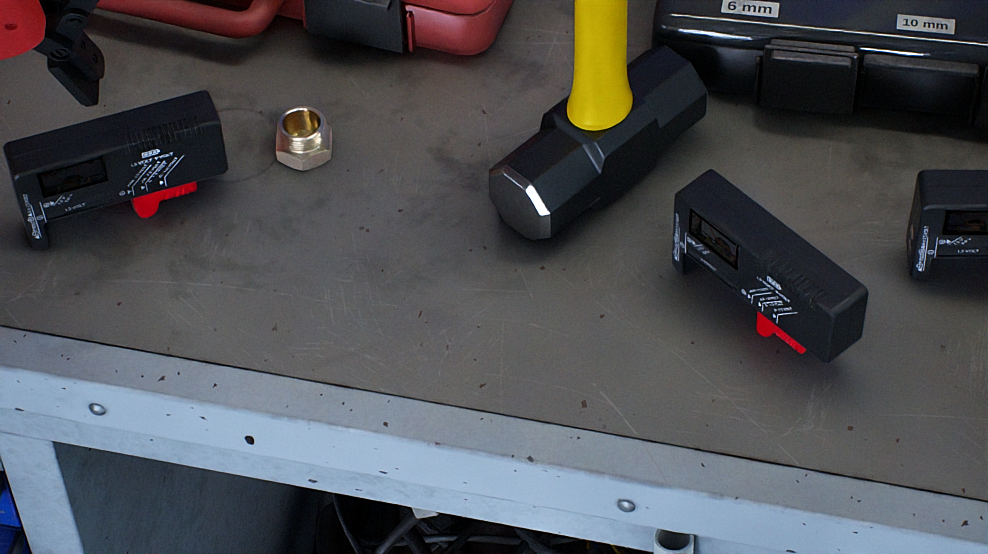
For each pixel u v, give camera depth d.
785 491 1.147
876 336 1.205
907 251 1.231
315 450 1.197
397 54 1.339
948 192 1.184
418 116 1.309
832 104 1.287
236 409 1.186
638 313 1.218
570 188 1.221
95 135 1.223
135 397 1.198
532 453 1.164
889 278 1.228
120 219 1.267
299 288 1.234
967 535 1.128
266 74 1.332
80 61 1.132
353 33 1.330
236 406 1.187
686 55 1.290
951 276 1.228
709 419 1.175
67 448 1.323
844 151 1.284
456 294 1.229
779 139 1.291
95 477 1.378
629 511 1.168
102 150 1.217
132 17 1.363
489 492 1.189
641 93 1.248
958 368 1.191
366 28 1.324
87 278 1.242
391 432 1.174
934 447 1.161
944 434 1.165
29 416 1.276
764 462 1.158
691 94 1.260
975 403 1.177
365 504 1.993
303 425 1.182
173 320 1.223
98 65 1.147
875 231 1.248
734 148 1.288
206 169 1.251
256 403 1.188
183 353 1.209
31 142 1.221
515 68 1.330
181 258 1.249
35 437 1.292
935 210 1.181
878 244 1.243
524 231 1.237
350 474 1.246
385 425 1.177
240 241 1.255
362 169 1.285
